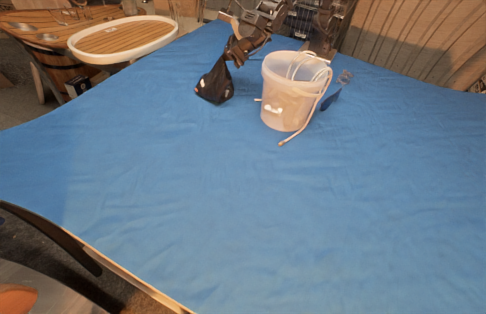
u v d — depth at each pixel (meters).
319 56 1.185
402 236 0.596
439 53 2.575
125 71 0.964
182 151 0.711
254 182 0.663
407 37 2.622
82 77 1.728
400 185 0.708
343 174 0.714
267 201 0.627
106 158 0.666
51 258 1.300
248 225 0.578
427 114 0.984
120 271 1.079
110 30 1.349
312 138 0.805
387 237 0.591
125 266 0.488
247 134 0.787
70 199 0.572
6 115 1.983
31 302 0.464
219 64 0.849
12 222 1.419
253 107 0.885
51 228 0.879
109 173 0.635
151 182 0.630
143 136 0.735
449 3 2.374
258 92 0.952
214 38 1.240
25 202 0.557
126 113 0.797
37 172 0.613
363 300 0.489
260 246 0.548
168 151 0.706
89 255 1.126
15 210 0.755
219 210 0.597
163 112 0.817
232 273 0.504
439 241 0.597
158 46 1.266
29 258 1.300
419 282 0.524
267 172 0.691
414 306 0.492
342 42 2.754
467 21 2.404
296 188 0.664
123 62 1.204
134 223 0.553
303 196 0.649
